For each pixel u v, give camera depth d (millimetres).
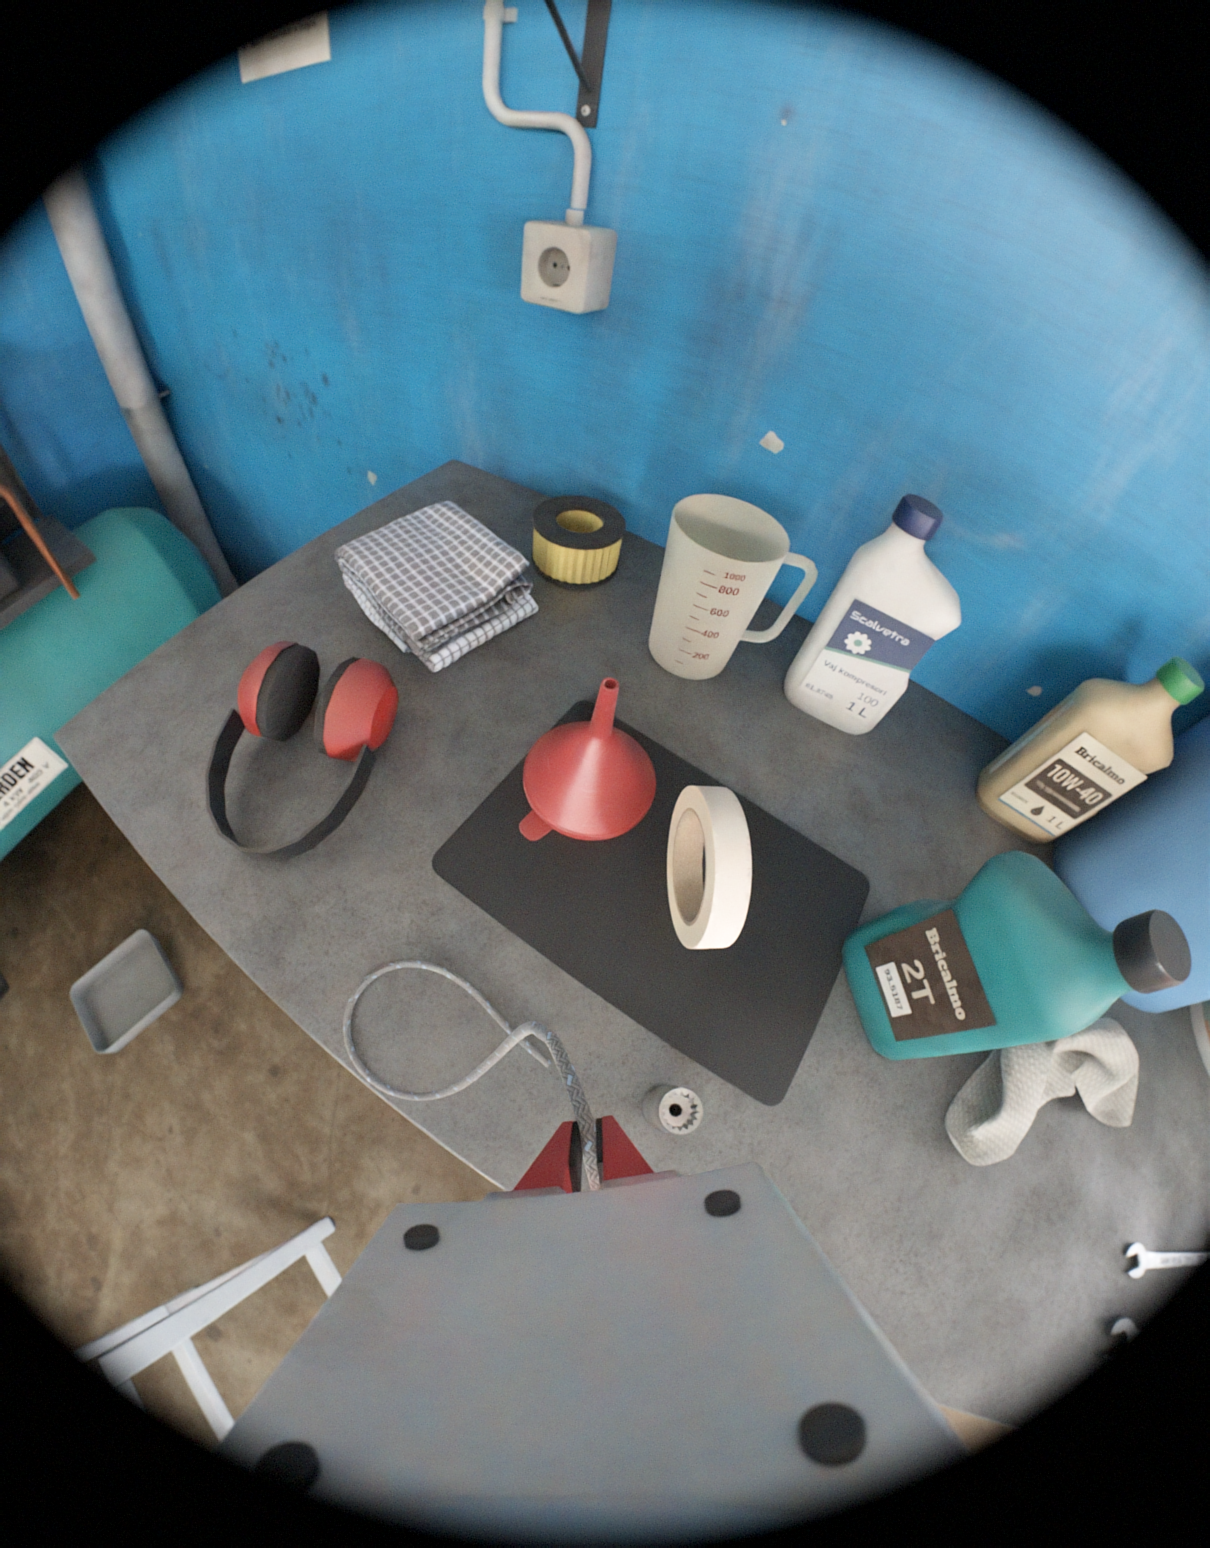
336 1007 330
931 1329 239
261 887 367
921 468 427
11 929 995
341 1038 319
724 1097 328
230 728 401
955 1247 271
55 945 1006
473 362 600
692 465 561
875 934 348
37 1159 741
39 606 793
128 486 1117
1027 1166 303
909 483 444
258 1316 694
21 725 781
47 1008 923
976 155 230
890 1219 284
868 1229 280
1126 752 352
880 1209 288
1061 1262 259
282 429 899
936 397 377
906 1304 250
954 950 272
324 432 844
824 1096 332
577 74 291
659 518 636
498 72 314
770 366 438
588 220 409
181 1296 607
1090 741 368
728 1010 361
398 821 413
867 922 374
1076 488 353
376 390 713
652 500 622
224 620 510
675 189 355
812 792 478
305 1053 1008
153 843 369
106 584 880
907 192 274
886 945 331
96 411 935
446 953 362
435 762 447
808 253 347
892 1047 327
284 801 408
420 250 508
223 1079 942
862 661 450
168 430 1052
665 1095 287
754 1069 339
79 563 810
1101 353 275
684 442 545
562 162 373
